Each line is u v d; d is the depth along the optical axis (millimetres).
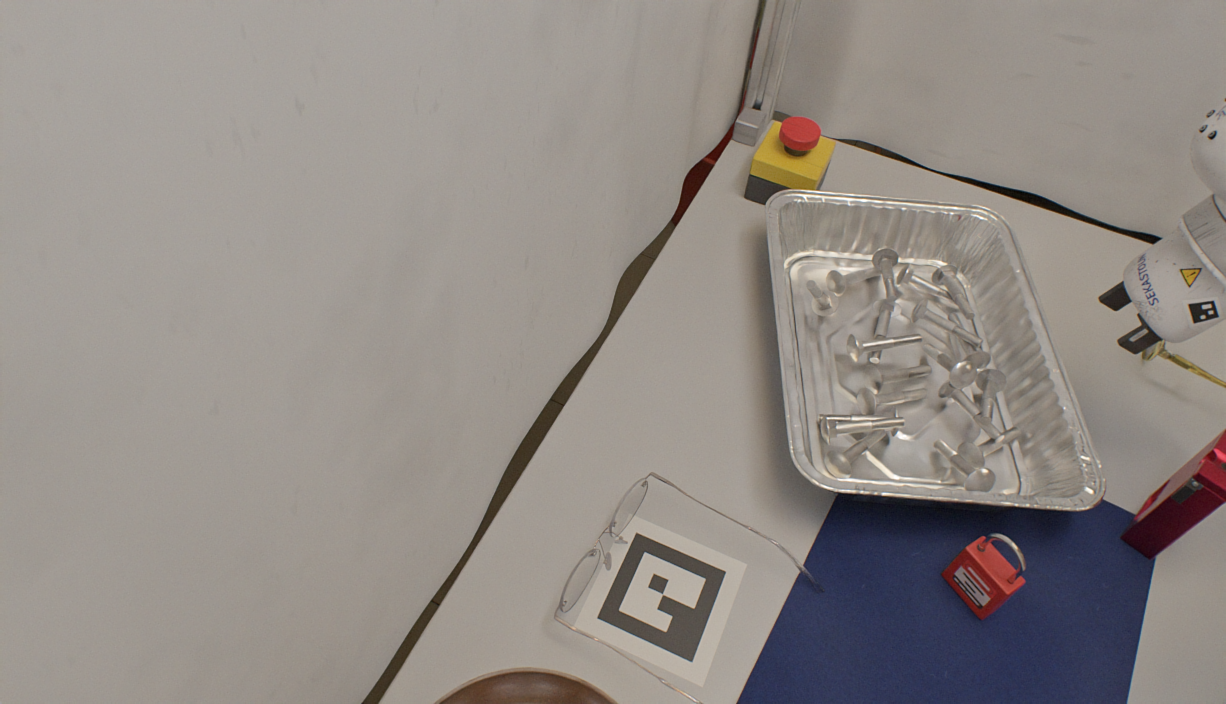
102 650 303
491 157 441
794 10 844
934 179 922
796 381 673
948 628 610
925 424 715
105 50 211
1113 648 607
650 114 690
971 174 922
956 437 711
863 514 662
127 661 319
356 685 541
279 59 270
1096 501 614
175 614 336
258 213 288
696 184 1839
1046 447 677
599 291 711
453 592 612
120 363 255
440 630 595
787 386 668
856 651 596
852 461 674
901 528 657
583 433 700
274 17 261
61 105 205
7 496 240
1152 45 760
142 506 292
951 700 579
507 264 518
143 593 313
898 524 659
